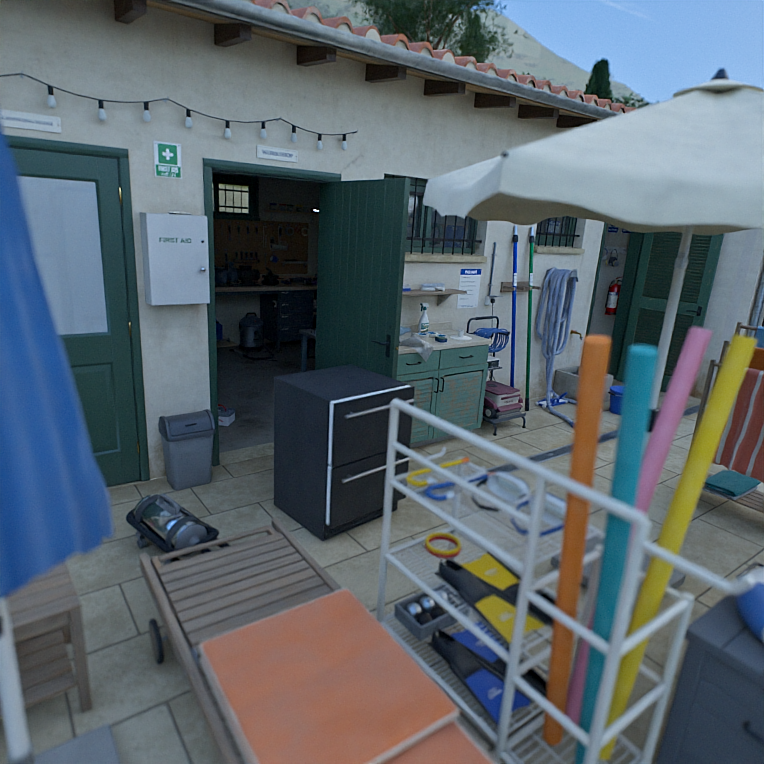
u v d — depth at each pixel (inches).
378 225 138.57
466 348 176.72
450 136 176.10
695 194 59.83
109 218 125.53
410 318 186.30
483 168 104.92
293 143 146.26
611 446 190.06
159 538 110.44
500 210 127.69
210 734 65.39
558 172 64.87
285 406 126.28
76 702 80.12
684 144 70.85
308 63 137.69
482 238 198.54
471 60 150.82
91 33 114.57
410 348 162.86
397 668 69.08
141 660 88.27
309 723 60.94
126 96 121.17
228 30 121.58
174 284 131.96
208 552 100.80
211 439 143.50
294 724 60.59
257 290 274.10
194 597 85.39
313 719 61.44
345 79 150.13
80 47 114.10
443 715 63.22
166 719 78.30
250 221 288.19
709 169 63.47
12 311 42.61
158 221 126.18
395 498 132.46
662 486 161.64
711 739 69.24
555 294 217.08
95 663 87.15
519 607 66.19
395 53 132.17
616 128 74.49
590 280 241.55
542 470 61.13
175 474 140.76
